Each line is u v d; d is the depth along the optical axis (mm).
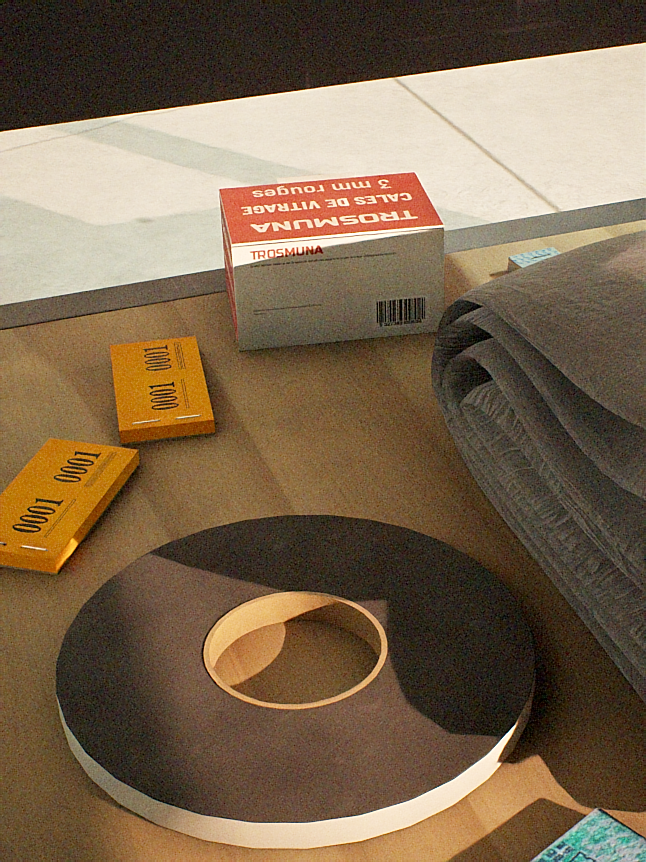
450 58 140
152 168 1836
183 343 926
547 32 142
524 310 711
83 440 849
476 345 771
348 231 910
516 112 1967
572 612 700
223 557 722
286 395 886
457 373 811
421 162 1823
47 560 735
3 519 765
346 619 692
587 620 687
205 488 802
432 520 769
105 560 748
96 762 604
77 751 621
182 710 629
